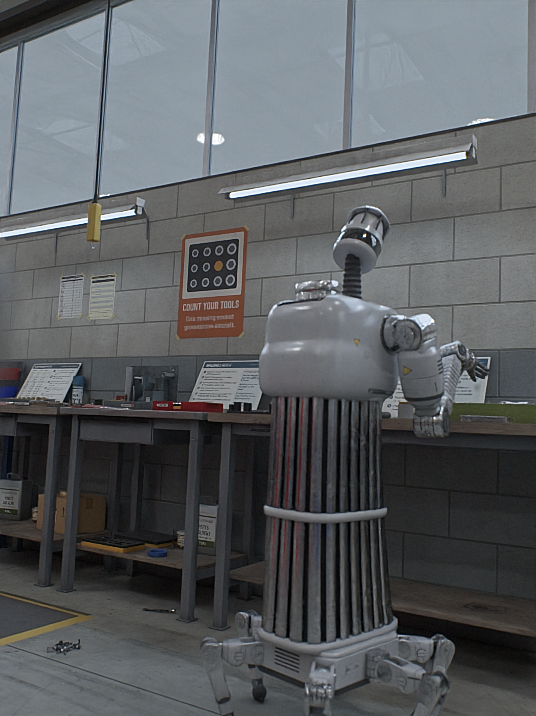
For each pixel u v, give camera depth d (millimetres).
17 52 5113
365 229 2048
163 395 3540
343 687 1741
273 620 1816
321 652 1729
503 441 2289
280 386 1853
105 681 2194
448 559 2883
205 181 3819
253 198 3341
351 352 1801
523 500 2750
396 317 1922
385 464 3077
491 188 2956
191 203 3857
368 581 1869
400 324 1882
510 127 2941
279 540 1839
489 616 2366
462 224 3007
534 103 3035
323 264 3359
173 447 3736
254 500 3343
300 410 1822
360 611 1838
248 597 3285
